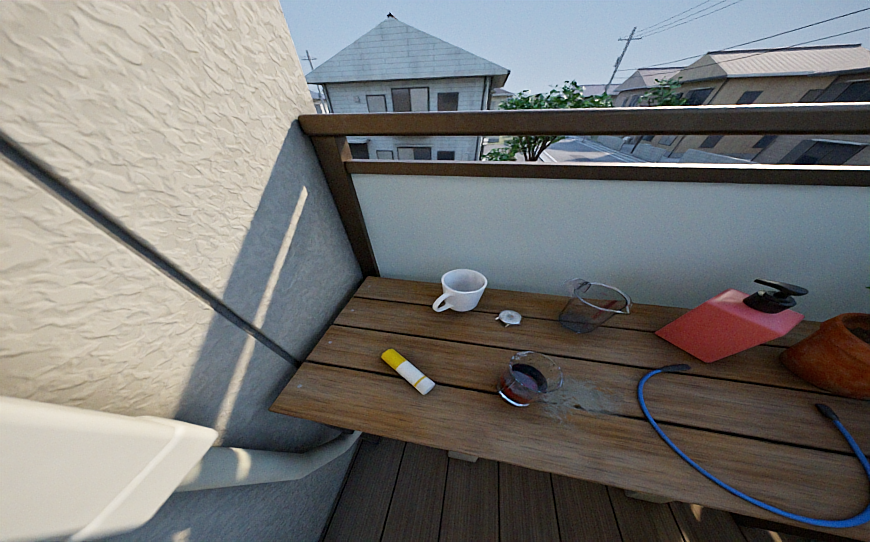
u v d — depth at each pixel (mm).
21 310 150
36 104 144
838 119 239
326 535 641
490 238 473
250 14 256
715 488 253
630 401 328
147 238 203
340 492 712
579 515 663
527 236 453
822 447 281
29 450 127
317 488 578
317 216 417
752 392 335
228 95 247
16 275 147
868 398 313
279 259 348
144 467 178
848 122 239
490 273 554
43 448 131
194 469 223
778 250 385
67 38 151
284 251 355
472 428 304
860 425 299
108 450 157
